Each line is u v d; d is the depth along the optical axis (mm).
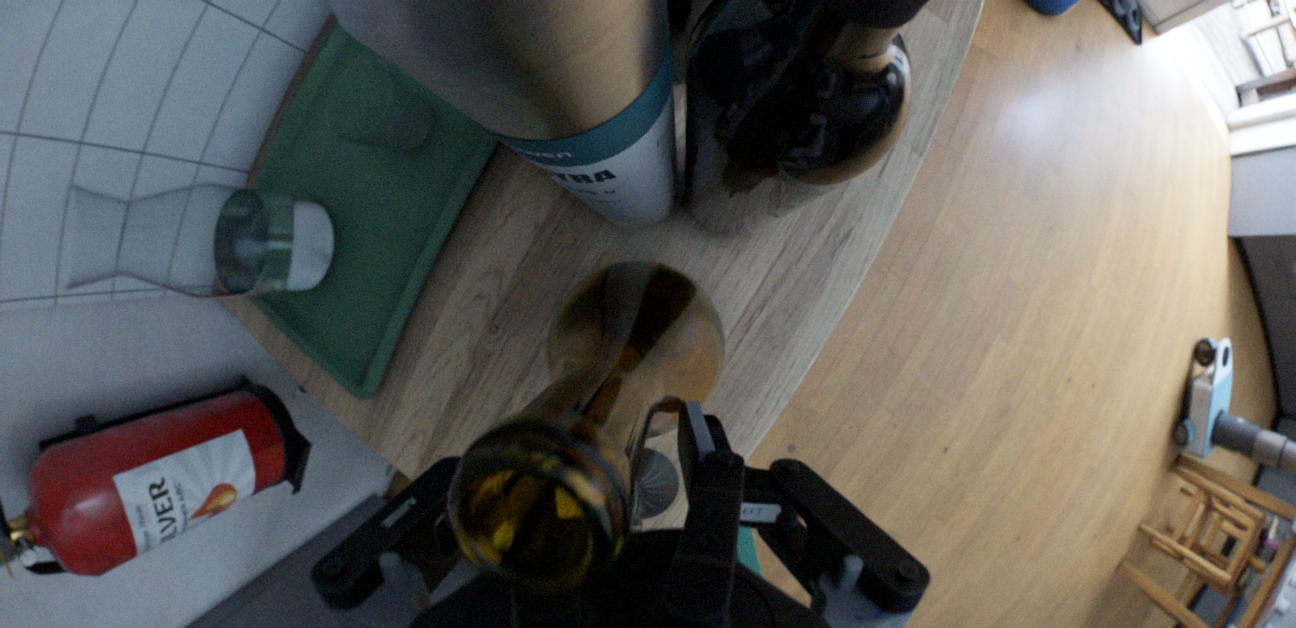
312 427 786
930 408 1168
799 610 71
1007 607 1160
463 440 373
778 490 114
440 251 362
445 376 370
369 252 367
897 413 1183
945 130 1097
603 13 61
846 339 1188
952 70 296
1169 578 970
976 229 1109
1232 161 750
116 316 274
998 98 1055
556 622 64
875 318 1173
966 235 1115
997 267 1107
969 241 1115
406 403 378
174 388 394
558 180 164
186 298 374
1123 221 999
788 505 115
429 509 99
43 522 125
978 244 1111
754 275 334
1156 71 864
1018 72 1029
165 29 193
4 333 122
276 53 329
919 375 1166
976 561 1172
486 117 89
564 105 85
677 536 97
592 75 77
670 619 66
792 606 73
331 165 367
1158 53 841
